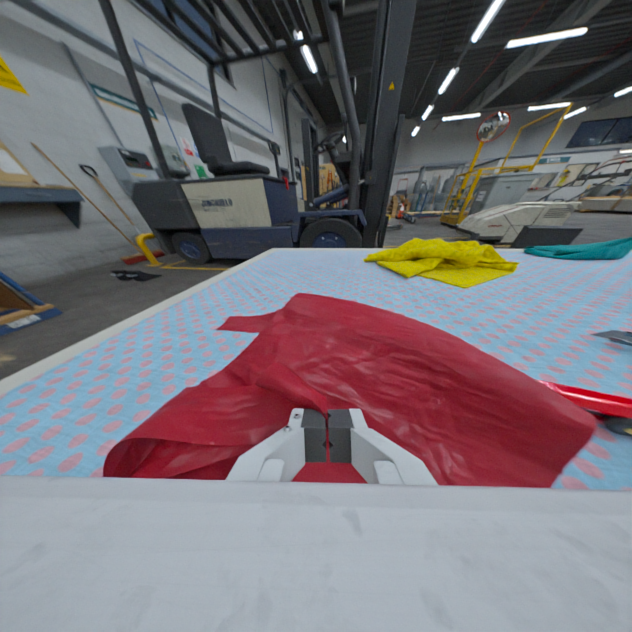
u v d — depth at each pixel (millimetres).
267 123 5809
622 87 9051
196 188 1774
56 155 2067
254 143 5329
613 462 129
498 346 233
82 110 2203
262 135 5194
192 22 1391
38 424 170
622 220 4225
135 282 1887
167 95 3042
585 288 361
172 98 3119
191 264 2410
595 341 233
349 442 73
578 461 131
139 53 2584
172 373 216
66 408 182
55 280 2053
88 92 2229
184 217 1925
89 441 155
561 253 522
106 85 2365
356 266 538
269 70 5555
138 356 244
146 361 235
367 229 1830
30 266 1999
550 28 5637
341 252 698
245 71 4629
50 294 1695
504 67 7313
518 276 427
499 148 11739
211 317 323
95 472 136
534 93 9350
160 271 2191
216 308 351
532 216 2344
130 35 2520
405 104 9848
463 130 11516
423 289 386
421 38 5845
